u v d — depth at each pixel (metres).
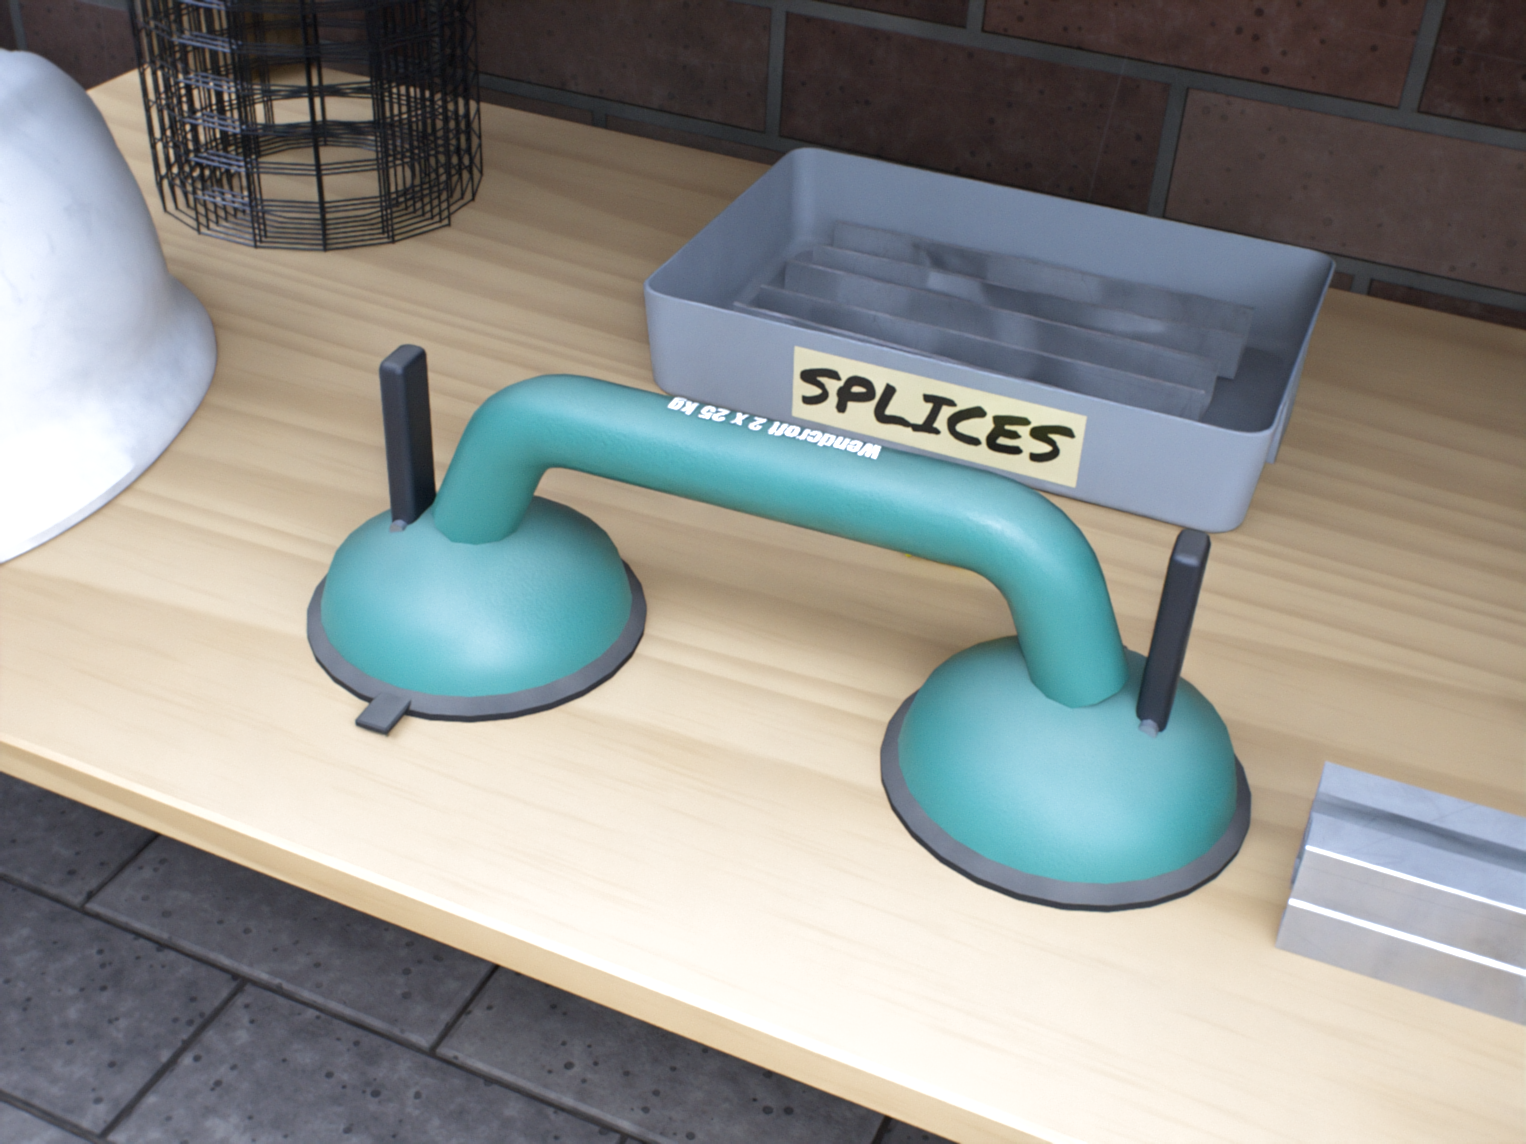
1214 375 0.757
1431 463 0.742
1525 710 0.609
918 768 0.546
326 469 0.696
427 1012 0.832
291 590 0.631
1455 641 0.640
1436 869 0.485
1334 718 0.600
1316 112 0.925
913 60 1.001
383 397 0.575
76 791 0.559
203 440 0.710
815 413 0.726
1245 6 0.912
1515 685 0.620
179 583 0.631
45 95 0.679
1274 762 0.580
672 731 0.578
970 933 0.512
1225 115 0.945
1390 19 0.887
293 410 0.732
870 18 0.998
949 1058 0.474
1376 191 0.933
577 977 0.503
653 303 0.727
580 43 1.082
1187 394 0.733
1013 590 0.521
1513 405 0.786
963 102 1.001
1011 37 0.971
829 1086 0.482
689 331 0.728
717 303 0.806
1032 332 0.781
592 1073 0.808
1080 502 0.704
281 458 0.701
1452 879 0.482
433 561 0.586
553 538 0.603
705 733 0.578
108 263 0.679
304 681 0.590
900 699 0.597
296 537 0.658
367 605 0.585
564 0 1.071
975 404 0.692
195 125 0.837
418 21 0.832
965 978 0.498
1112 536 0.685
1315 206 0.951
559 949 0.501
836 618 0.633
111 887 0.887
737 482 0.535
